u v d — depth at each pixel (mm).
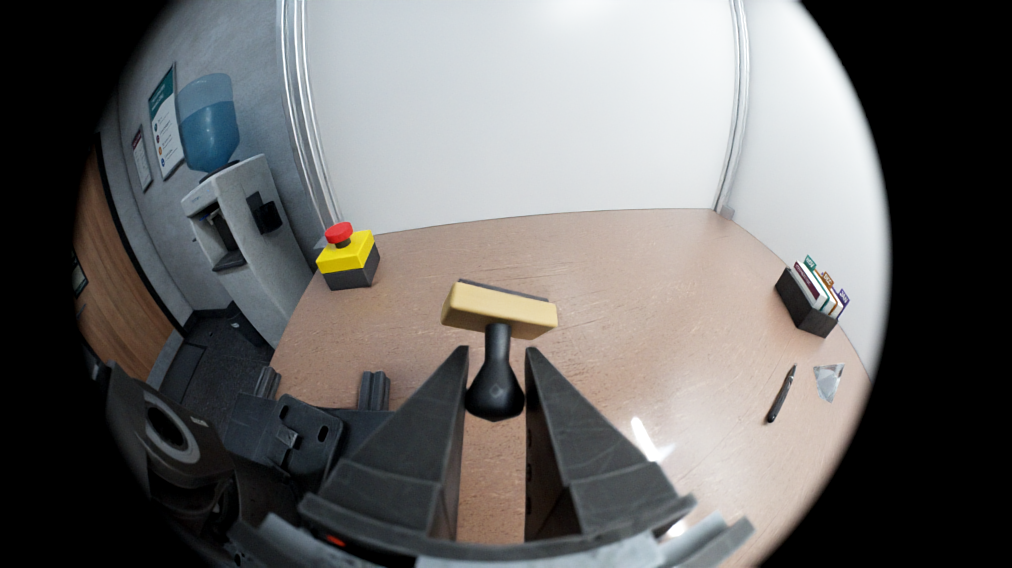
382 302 265
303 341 212
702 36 184
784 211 232
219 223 532
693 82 269
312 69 212
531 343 211
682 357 168
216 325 1038
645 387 155
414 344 216
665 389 147
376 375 166
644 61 257
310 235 914
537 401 72
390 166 341
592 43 245
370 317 246
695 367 154
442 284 288
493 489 108
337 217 359
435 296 271
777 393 80
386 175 349
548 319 112
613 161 387
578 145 362
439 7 197
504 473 118
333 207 347
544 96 306
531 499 54
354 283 282
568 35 238
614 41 239
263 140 602
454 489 52
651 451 108
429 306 258
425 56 246
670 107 314
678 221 413
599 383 168
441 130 322
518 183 395
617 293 254
